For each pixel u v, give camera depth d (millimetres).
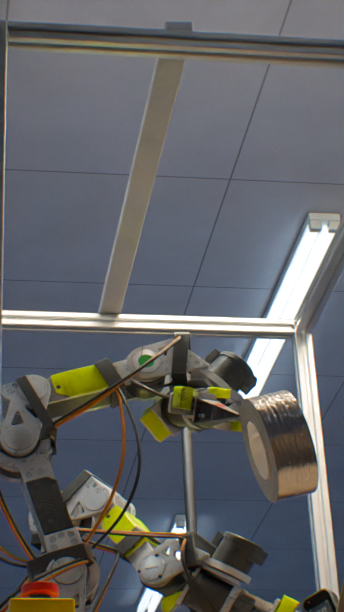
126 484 5911
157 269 4400
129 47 1969
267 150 3867
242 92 3641
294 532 6477
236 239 4262
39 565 1842
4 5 3323
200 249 4305
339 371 5059
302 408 2640
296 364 2706
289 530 6452
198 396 1874
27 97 3629
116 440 5518
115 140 3804
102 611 7411
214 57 1994
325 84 3624
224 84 3610
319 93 3655
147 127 2182
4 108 1879
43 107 3668
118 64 3526
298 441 1751
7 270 4375
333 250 2469
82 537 2205
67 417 1922
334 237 2466
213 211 4124
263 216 4156
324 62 2013
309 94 3658
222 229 4210
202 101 3668
